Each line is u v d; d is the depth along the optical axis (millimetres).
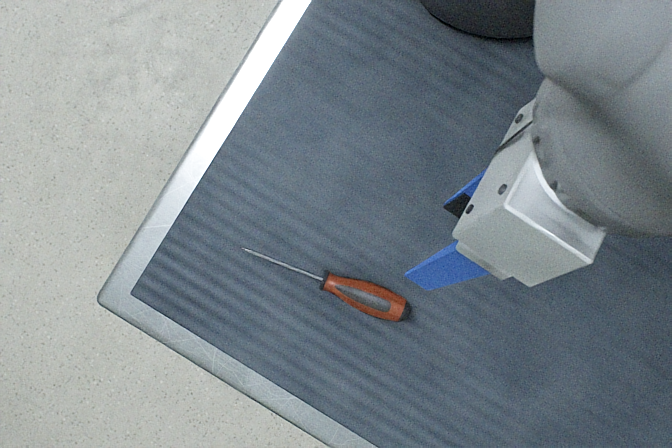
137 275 852
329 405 844
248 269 841
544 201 483
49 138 1678
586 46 327
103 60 1665
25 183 1686
